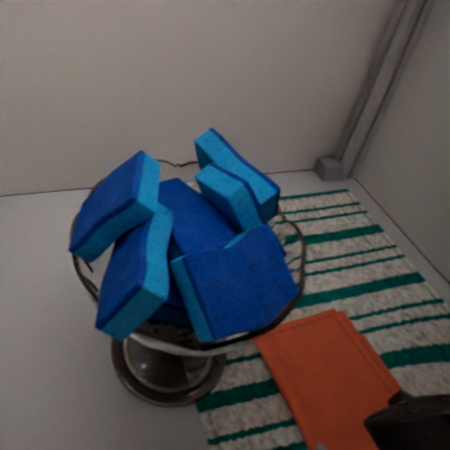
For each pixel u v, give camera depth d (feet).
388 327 1.951
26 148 2.350
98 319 1.079
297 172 2.907
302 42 2.337
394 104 2.533
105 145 2.453
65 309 1.940
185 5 2.072
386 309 2.032
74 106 2.261
